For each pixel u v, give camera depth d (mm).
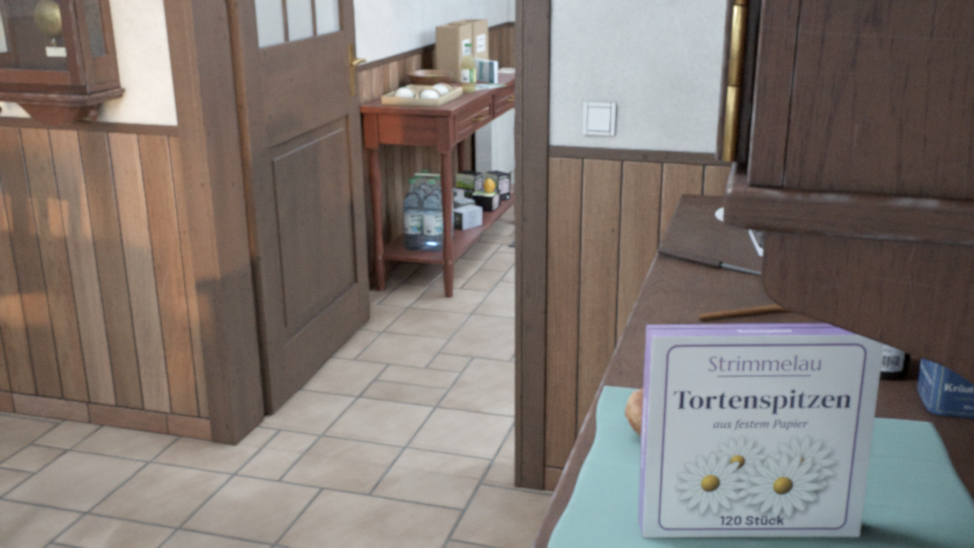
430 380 3417
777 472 942
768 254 576
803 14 531
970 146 528
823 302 575
